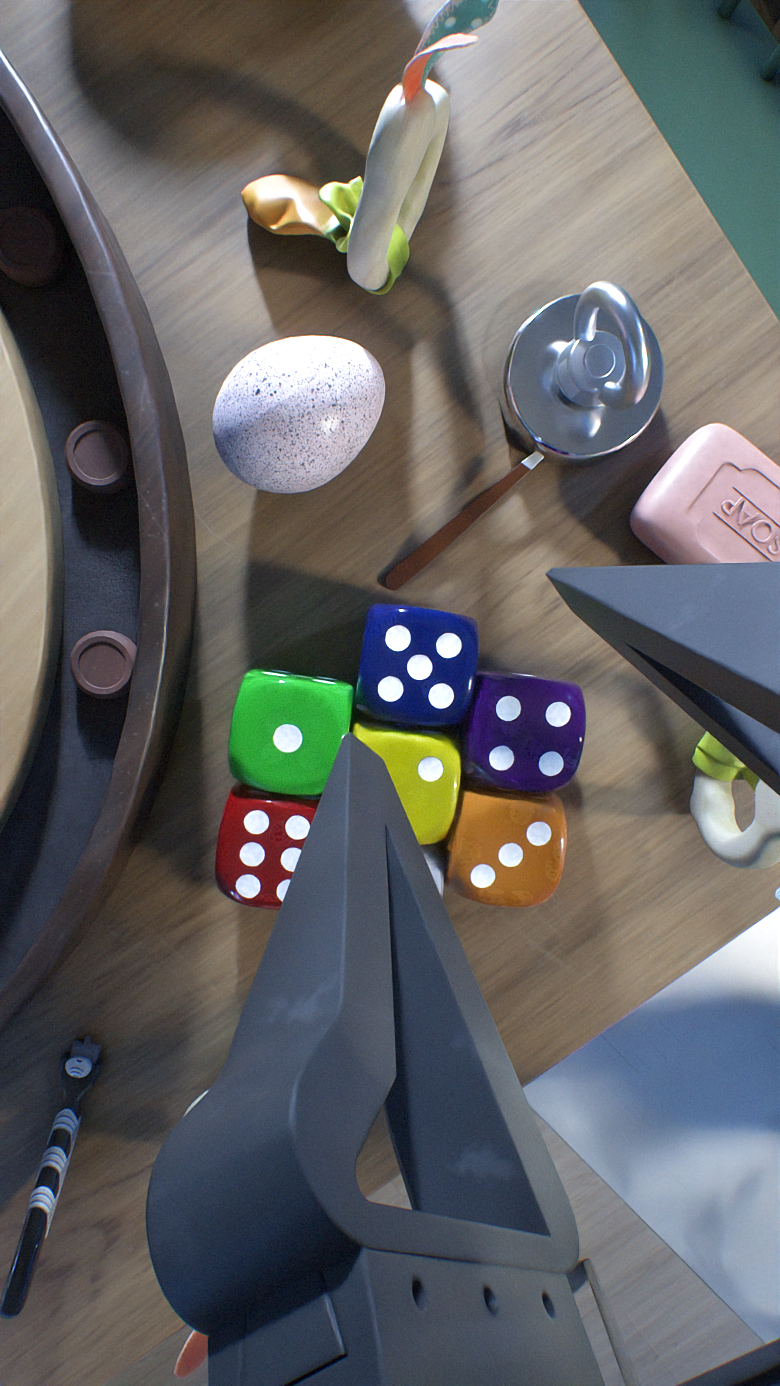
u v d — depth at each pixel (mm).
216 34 298
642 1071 482
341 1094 66
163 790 330
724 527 300
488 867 288
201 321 310
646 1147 488
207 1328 61
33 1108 343
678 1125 487
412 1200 91
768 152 582
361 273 273
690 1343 1205
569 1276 1184
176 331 310
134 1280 354
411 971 100
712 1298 1198
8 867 322
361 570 323
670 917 346
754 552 301
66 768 319
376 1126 351
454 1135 90
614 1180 490
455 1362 57
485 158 307
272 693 277
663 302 316
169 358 311
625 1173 490
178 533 290
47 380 302
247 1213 58
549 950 345
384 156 231
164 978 339
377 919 91
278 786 281
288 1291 59
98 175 302
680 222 313
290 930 90
